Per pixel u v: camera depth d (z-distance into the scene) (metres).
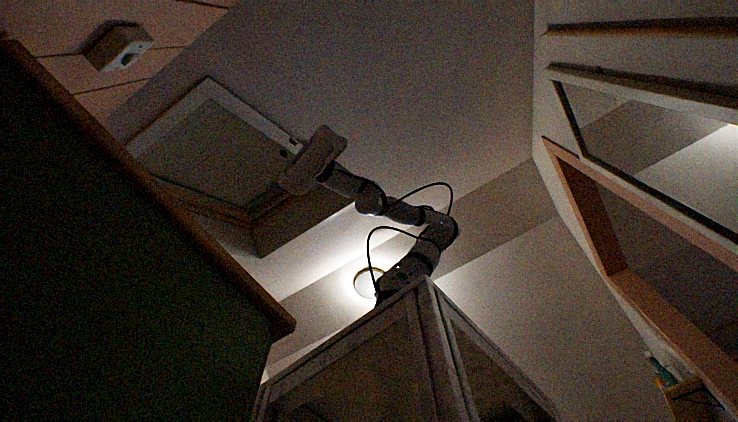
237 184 1.691
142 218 0.403
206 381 0.365
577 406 2.285
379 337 0.486
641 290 1.953
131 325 0.327
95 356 0.287
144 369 0.316
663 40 0.725
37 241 0.294
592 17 0.902
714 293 2.379
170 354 0.346
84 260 0.320
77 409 0.258
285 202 1.954
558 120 1.518
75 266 0.311
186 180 1.528
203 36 0.814
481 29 1.147
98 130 0.396
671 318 1.758
